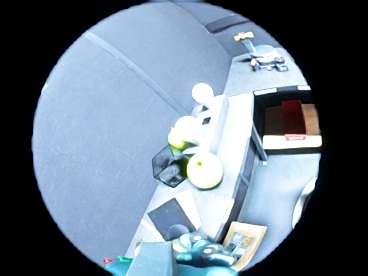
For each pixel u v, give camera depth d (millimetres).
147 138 435
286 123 858
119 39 354
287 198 727
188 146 390
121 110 380
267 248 563
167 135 485
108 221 330
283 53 463
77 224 259
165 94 482
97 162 331
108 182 347
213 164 268
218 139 362
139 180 410
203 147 345
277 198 805
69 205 257
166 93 485
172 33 517
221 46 833
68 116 275
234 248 608
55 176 241
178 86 526
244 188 914
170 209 263
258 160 1134
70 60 247
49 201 205
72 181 277
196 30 648
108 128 355
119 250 330
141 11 390
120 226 352
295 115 802
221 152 345
